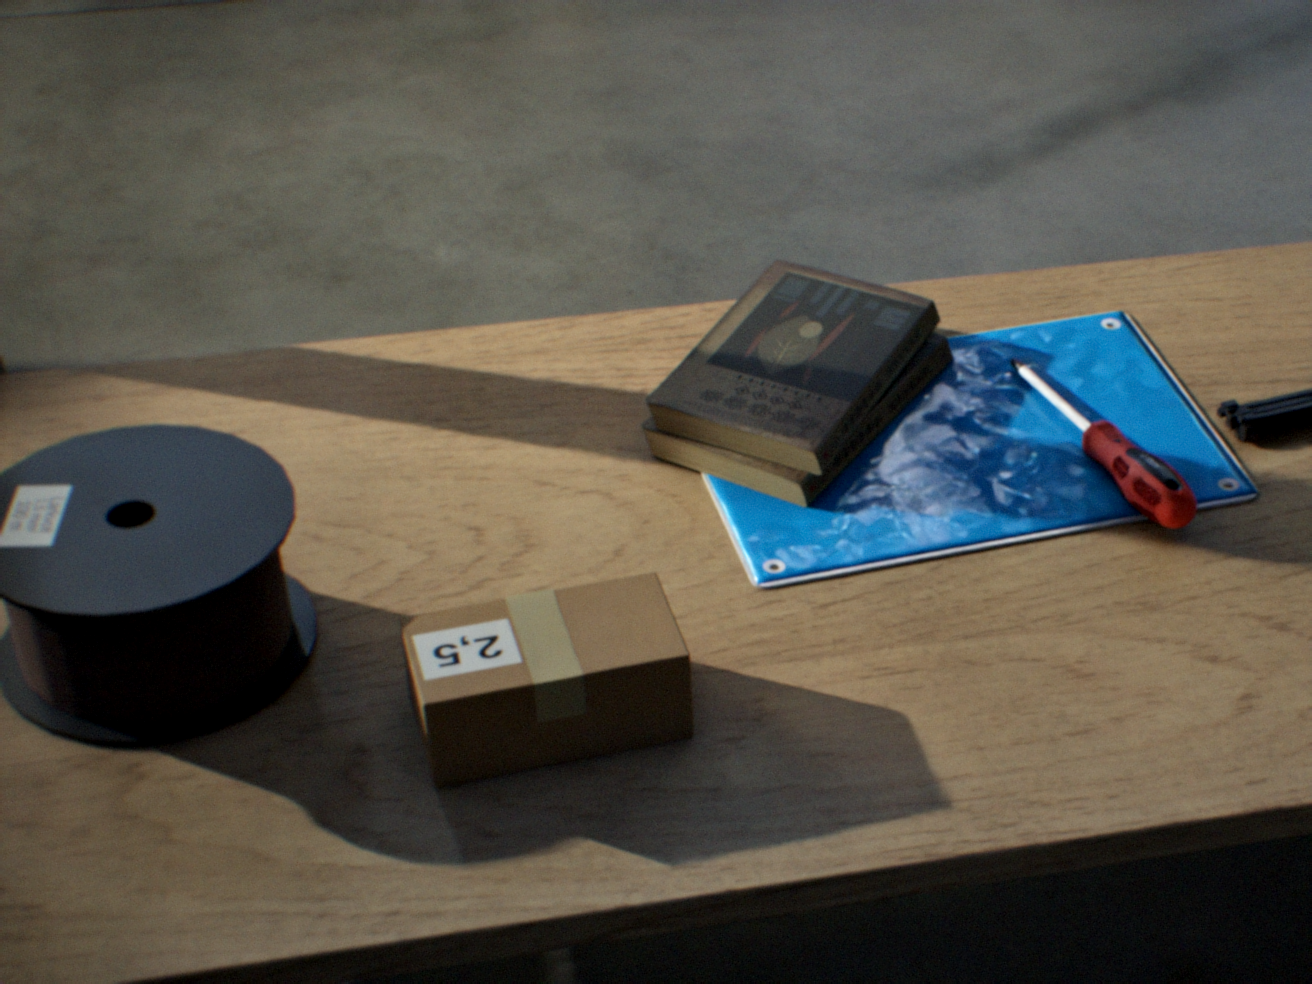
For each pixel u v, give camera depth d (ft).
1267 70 7.638
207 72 7.408
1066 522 4.540
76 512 4.024
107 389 4.795
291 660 4.159
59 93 7.275
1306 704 4.172
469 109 7.277
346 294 6.457
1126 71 7.603
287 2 7.797
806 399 4.641
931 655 4.242
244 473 4.122
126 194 6.827
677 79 7.468
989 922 4.757
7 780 3.928
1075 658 4.248
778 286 4.945
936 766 4.022
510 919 3.725
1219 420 4.831
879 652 4.244
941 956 4.684
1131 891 4.835
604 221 6.793
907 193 6.967
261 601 4.052
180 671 3.982
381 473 4.607
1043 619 4.329
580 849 3.847
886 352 4.780
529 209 6.831
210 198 6.824
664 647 3.955
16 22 7.629
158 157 6.995
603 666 3.914
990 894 4.816
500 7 7.816
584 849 3.847
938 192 6.977
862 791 3.970
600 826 3.888
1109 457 4.606
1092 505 4.583
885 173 7.053
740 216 6.837
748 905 3.814
